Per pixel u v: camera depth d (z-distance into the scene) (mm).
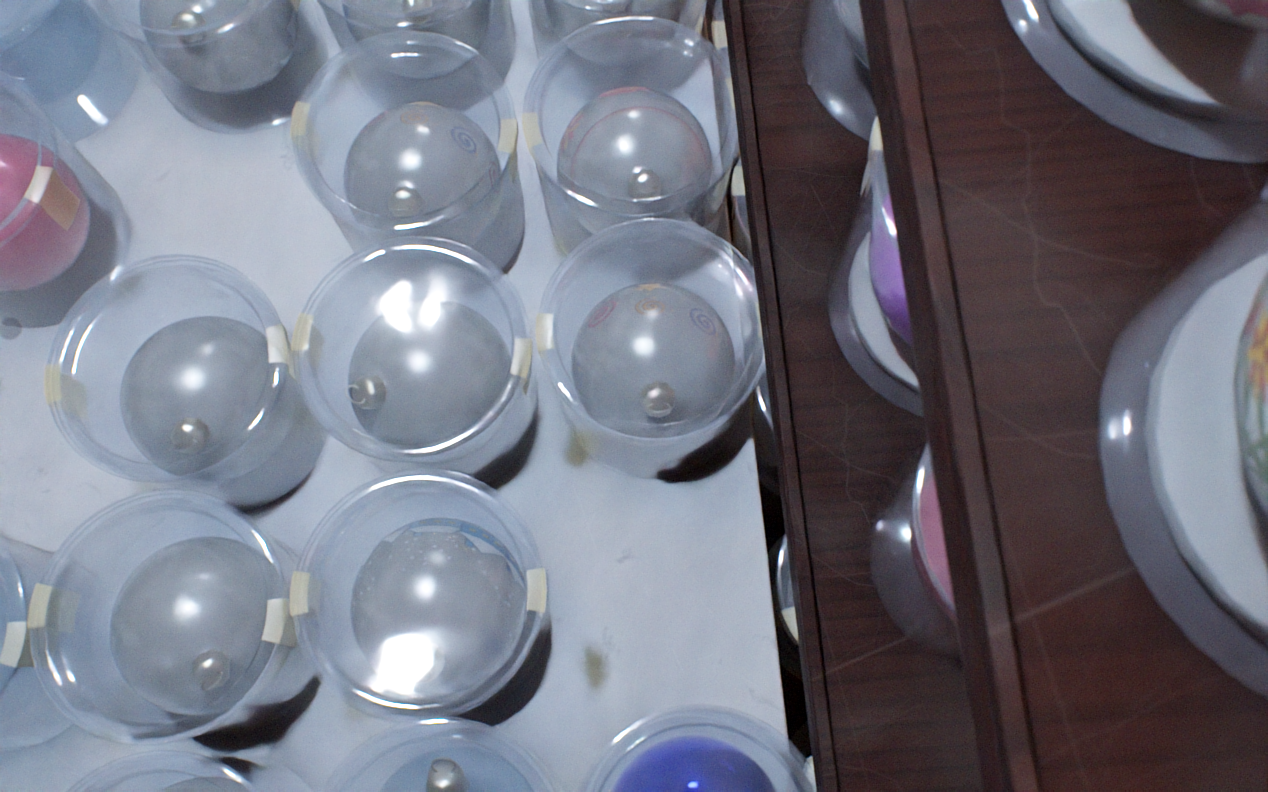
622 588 504
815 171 446
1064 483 209
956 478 205
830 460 415
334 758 484
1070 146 227
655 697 491
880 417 419
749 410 527
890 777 384
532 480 517
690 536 510
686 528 511
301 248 549
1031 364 215
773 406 423
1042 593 203
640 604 502
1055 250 221
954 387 207
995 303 218
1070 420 212
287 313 540
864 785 384
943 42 234
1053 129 229
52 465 520
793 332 428
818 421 419
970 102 230
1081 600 203
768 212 442
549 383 530
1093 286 219
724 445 522
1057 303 218
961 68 232
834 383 423
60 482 517
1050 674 199
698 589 504
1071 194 225
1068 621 202
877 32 236
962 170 226
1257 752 196
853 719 390
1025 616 202
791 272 435
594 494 516
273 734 487
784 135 451
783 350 420
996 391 214
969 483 203
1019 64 233
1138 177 226
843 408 420
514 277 545
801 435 417
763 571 506
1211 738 196
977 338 216
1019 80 232
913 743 387
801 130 451
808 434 417
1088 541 206
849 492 411
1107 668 200
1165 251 221
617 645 497
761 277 429
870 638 397
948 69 232
